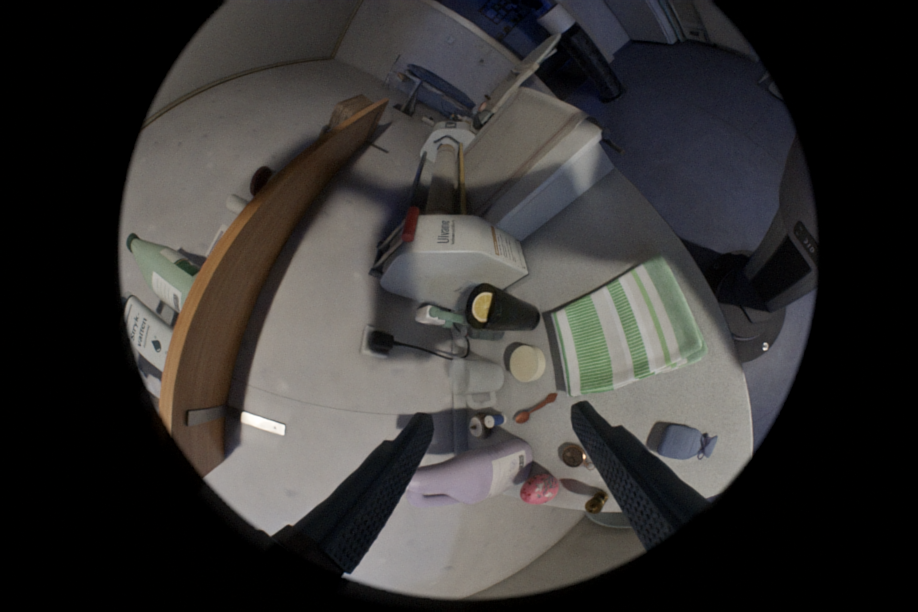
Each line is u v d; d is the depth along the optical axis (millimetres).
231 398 157
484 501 298
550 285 418
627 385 212
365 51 1277
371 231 616
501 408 378
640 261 271
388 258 468
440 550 143
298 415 237
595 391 238
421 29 1193
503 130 670
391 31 1164
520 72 922
